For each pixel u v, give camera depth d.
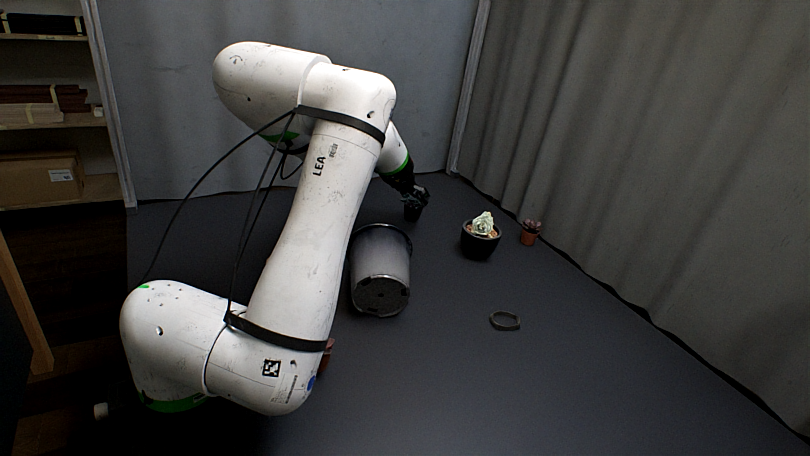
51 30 1.999
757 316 0.928
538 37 1.350
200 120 1.280
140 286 0.654
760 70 0.860
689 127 0.997
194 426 0.711
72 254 2.201
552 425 0.830
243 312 0.656
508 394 0.880
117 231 2.415
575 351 1.009
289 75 0.625
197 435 0.719
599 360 0.993
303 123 0.661
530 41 1.372
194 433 0.714
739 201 0.923
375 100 0.621
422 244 1.316
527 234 1.365
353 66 1.405
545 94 1.352
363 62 1.412
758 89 0.873
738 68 0.887
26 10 2.167
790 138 0.833
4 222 2.353
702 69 0.949
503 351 0.980
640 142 1.091
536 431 0.815
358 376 0.872
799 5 0.794
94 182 2.599
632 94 1.103
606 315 1.136
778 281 0.884
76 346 1.731
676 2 0.979
